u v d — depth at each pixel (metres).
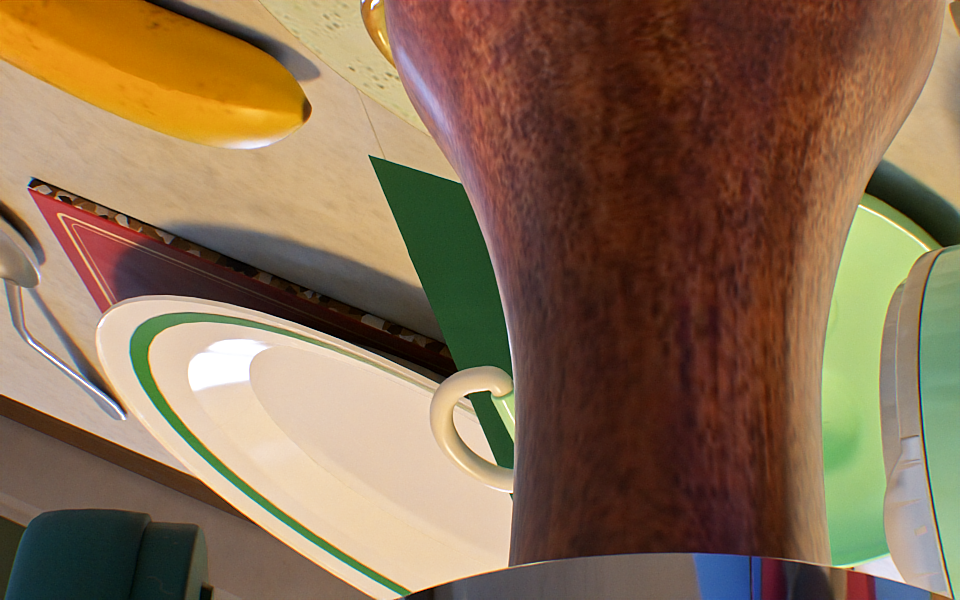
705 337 0.184
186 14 0.772
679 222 0.189
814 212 0.195
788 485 0.179
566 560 0.150
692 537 0.172
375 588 1.083
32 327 1.102
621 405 0.180
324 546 1.072
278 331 0.883
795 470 0.181
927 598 0.151
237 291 0.932
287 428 1.015
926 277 0.577
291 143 0.814
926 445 0.547
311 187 0.836
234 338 0.920
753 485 0.177
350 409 0.961
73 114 0.880
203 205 0.893
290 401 0.986
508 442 0.758
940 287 0.570
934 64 0.603
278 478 1.041
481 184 0.203
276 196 0.856
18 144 0.928
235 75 0.751
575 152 0.194
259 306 0.934
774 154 0.194
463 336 0.770
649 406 0.180
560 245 0.192
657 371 0.182
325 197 0.837
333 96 0.771
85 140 0.894
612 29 0.197
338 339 0.854
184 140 0.773
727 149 0.192
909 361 0.557
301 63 0.762
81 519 0.174
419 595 0.153
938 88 0.611
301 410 0.988
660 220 0.189
